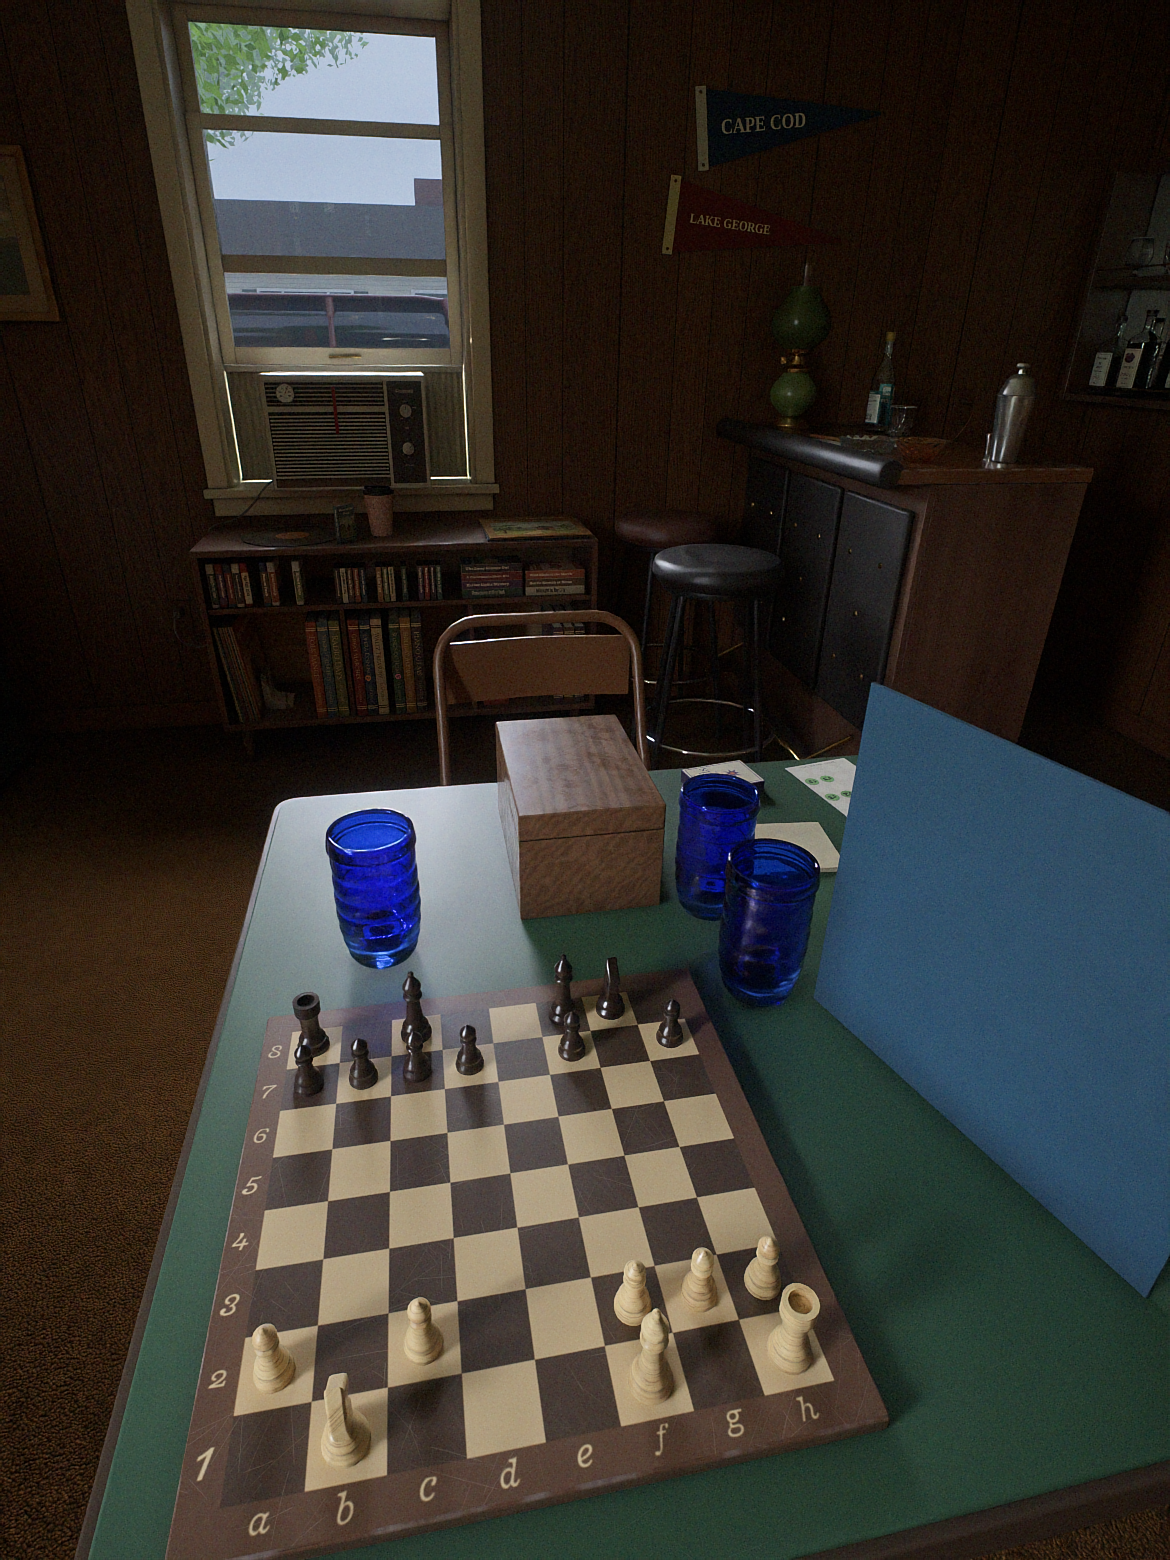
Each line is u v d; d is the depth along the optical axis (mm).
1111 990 506
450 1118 629
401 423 2585
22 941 1916
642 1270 488
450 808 1074
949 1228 570
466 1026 656
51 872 2165
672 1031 692
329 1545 405
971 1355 497
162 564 2737
